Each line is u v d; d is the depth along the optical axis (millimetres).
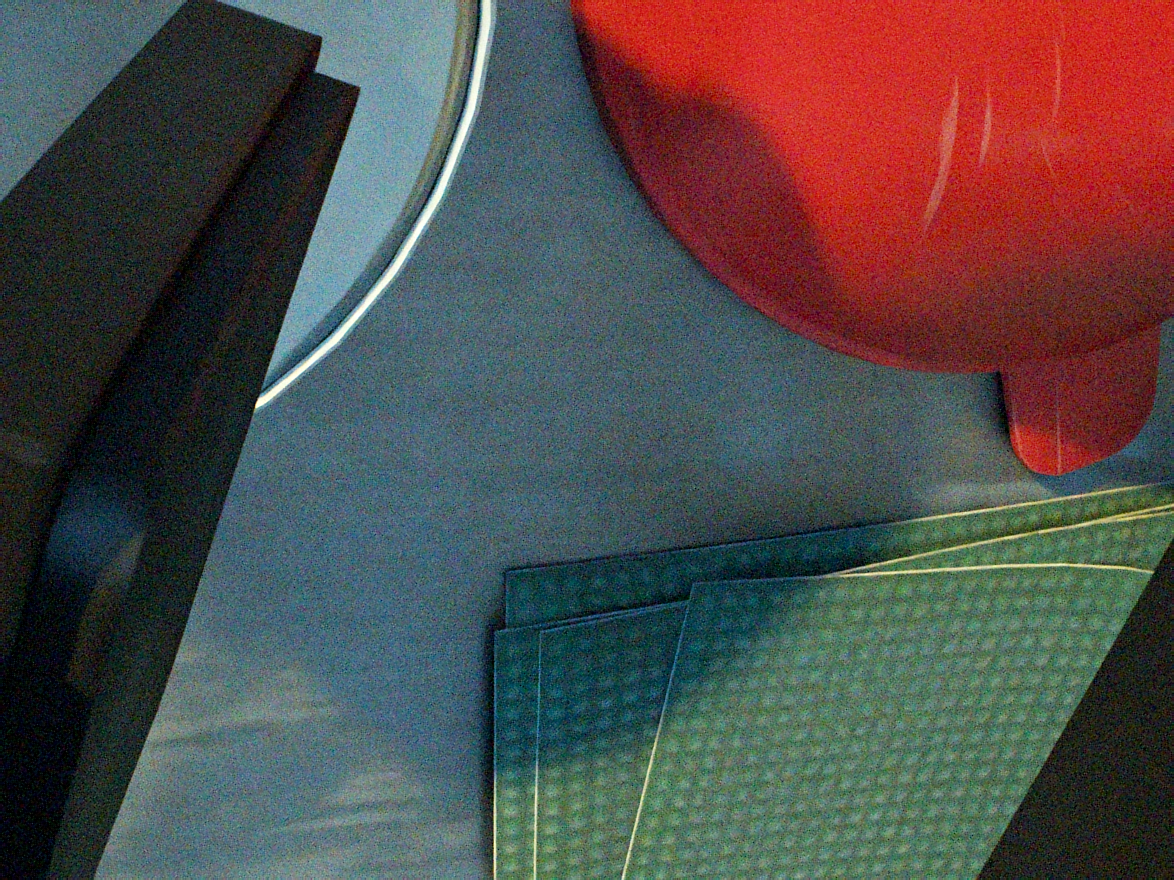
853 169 190
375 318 205
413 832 249
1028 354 229
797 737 258
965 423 248
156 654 71
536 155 202
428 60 140
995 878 93
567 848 255
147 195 56
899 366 228
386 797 244
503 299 210
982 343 220
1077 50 168
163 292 52
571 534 232
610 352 220
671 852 261
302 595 222
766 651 246
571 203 207
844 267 204
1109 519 264
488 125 198
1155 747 82
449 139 144
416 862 253
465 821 252
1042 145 176
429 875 255
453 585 230
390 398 212
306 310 148
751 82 187
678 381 226
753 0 181
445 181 147
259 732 230
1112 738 86
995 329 213
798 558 247
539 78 197
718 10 184
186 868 238
